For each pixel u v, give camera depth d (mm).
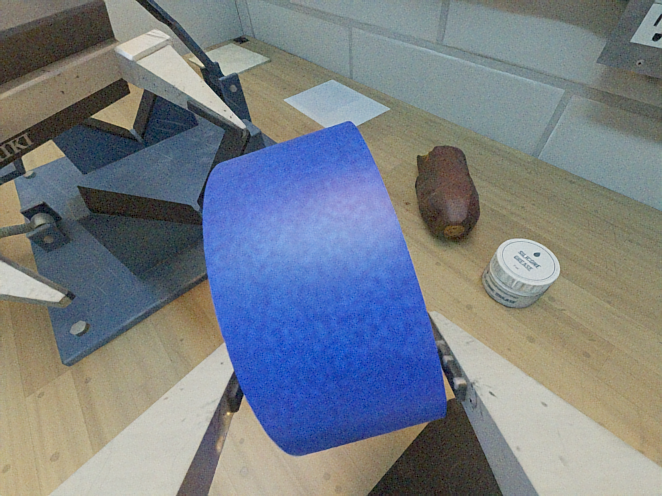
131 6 704
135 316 316
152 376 288
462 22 427
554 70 378
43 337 322
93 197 289
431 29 467
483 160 452
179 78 158
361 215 73
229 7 831
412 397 79
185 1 763
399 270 70
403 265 70
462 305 311
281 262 73
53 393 285
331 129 98
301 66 708
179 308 332
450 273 336
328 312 71
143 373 291
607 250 340
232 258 75
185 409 68
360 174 78
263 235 75
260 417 77
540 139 435
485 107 468
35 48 126
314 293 71
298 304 71
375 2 513
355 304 71
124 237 310
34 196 453
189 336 311
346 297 71
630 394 252
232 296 73
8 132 128
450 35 449
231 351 72
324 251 72
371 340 72
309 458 240
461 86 479
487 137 487
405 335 71
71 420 269
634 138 355
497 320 299
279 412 77
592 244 346
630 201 383
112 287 341
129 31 726
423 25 473
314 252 73
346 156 82
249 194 82
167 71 157
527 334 288
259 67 721
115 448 60
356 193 76
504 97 439
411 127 519
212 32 839
